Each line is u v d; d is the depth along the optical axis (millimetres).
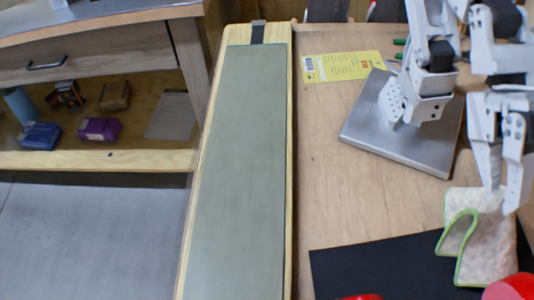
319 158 470
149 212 1485
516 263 309
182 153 1410
